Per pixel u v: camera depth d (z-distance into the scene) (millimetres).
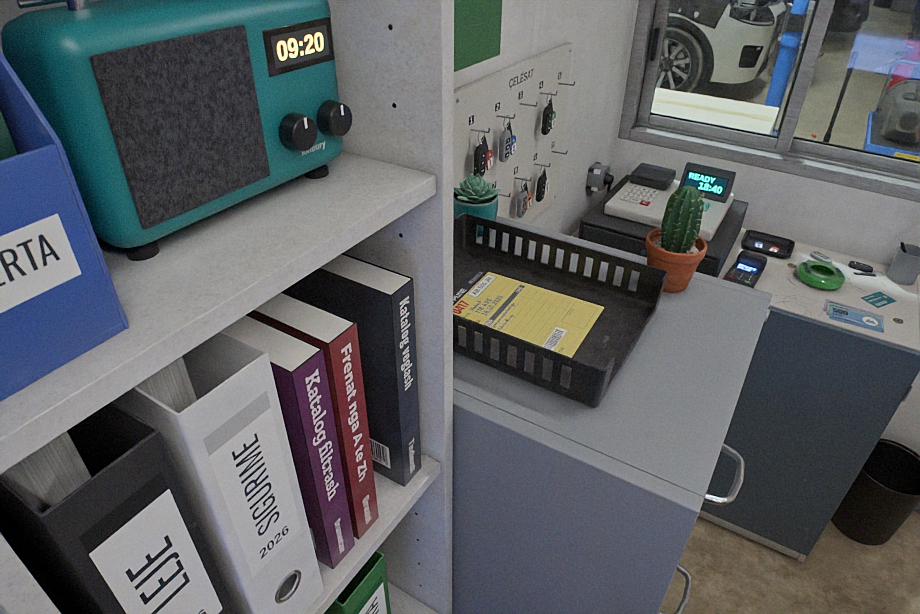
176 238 431
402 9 467
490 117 1219
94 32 321
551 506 713
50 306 299
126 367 319
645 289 875
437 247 574
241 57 398
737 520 2000
